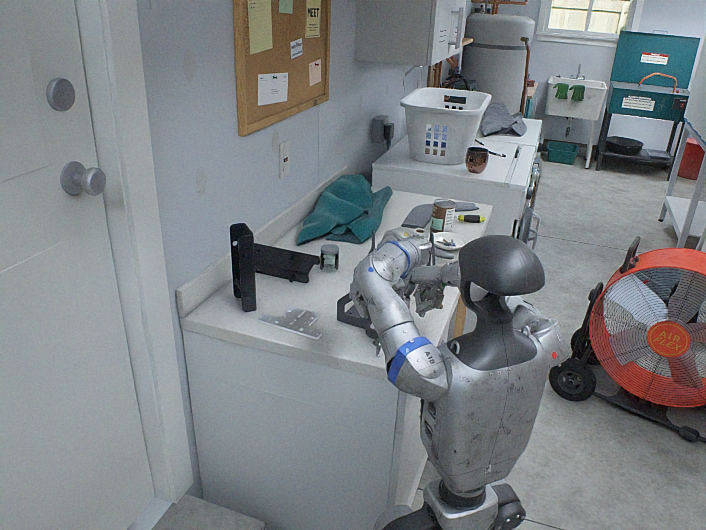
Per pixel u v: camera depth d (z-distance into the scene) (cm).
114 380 131.3
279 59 165.9
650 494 210.0
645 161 632.1
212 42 134.7
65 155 105.3
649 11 572.1
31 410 107.9
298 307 149.7
